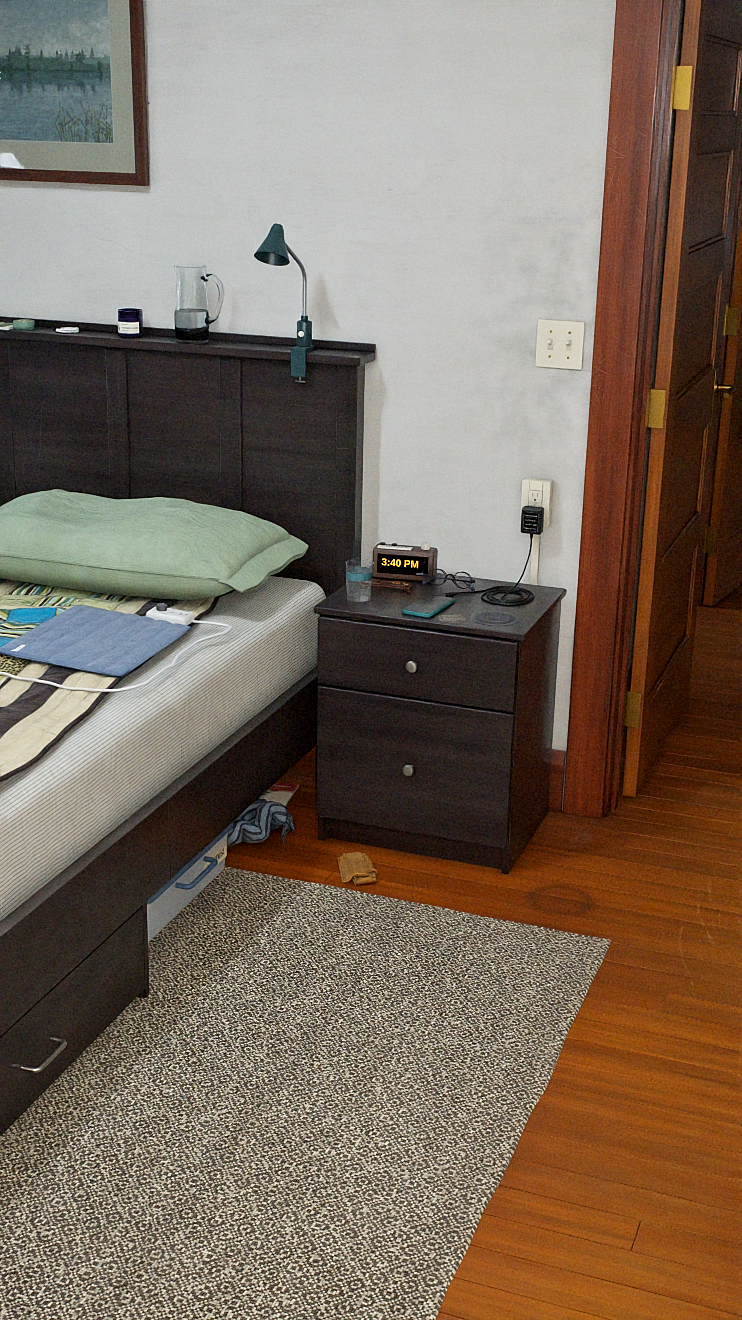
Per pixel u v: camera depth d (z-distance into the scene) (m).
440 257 3.894
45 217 4.235
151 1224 2.632
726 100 4.247
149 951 3.476
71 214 4.206
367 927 3.597
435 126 3.802
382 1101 2.971
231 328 4.144
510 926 3.615
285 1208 2.677
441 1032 3.196
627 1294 2.507
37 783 2.884
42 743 2.982
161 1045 3.131
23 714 3.123
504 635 3.669
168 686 3.355
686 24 3.668
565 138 3.705
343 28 3.808
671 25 3.595
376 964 3.443
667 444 4.016
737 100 4.361
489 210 3.817
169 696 3.331
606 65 3.625
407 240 3.910
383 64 3.800
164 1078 3.026
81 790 3.006
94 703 3.197
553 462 3.951
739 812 4.242
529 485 3.950
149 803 3.234
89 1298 2.467
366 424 4.094
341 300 4.016
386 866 3.898
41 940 2.842
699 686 5.165
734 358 5.674
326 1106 2.952
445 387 3.990
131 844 3.128
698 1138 2.892
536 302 3.845
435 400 4.009
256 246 4.052
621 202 3.685
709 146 4.013
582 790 4.172
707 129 3.951
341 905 3.694
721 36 3.962
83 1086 2.996
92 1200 2.687
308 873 3.854
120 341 4.139
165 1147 2.827
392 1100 2.975
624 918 3.672
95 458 4.301
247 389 4.082
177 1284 2.500
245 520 3.965
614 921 3.658
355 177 3.908
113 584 3.825
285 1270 2.535
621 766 4.522
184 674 3.423
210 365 4.098
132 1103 2.949
